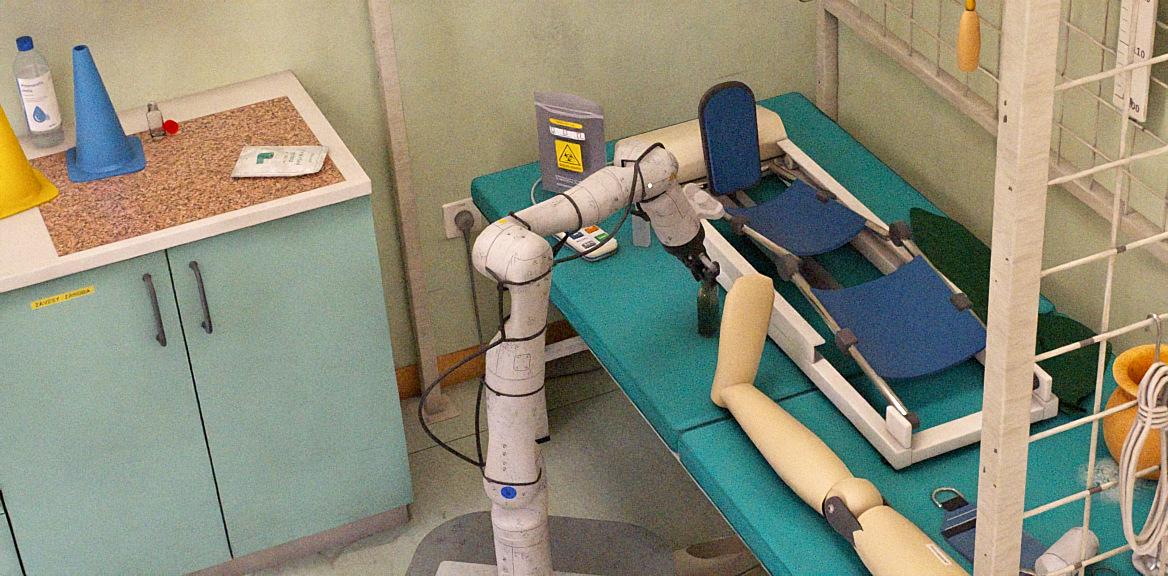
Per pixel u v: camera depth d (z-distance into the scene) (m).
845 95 4.354
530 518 3.271
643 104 4.308
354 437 3.833
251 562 3.967
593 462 4.202
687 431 3.266
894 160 4.226
